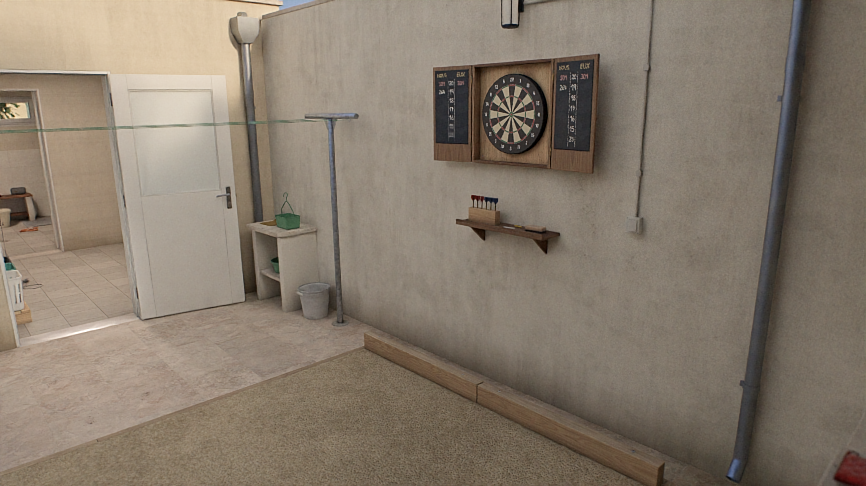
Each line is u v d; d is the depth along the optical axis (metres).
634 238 2.839
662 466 2.626
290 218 4.937
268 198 5.566
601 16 2.761
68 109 7.096
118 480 2.730
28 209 9.458
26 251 7.363
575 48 2.896
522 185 3.302
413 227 4.092
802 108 2.205
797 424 2.414
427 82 3.732
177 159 4.769
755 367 2.428
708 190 2.531
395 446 3.014
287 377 3.809
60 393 3.588
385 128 4.133
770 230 2.292
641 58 2.651
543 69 3.046
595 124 2.768
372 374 3.845
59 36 4.148
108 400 3.503
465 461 2.879
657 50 2.589
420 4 3.655
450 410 3.374
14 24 3.946
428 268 4.048
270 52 5.163
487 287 3.651
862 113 2.063
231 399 3.518
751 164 2.380
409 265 4.200
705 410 2.714
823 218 2.216
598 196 2.948
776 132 2.288
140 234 4.714
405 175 4.058
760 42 2.272
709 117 2.473
